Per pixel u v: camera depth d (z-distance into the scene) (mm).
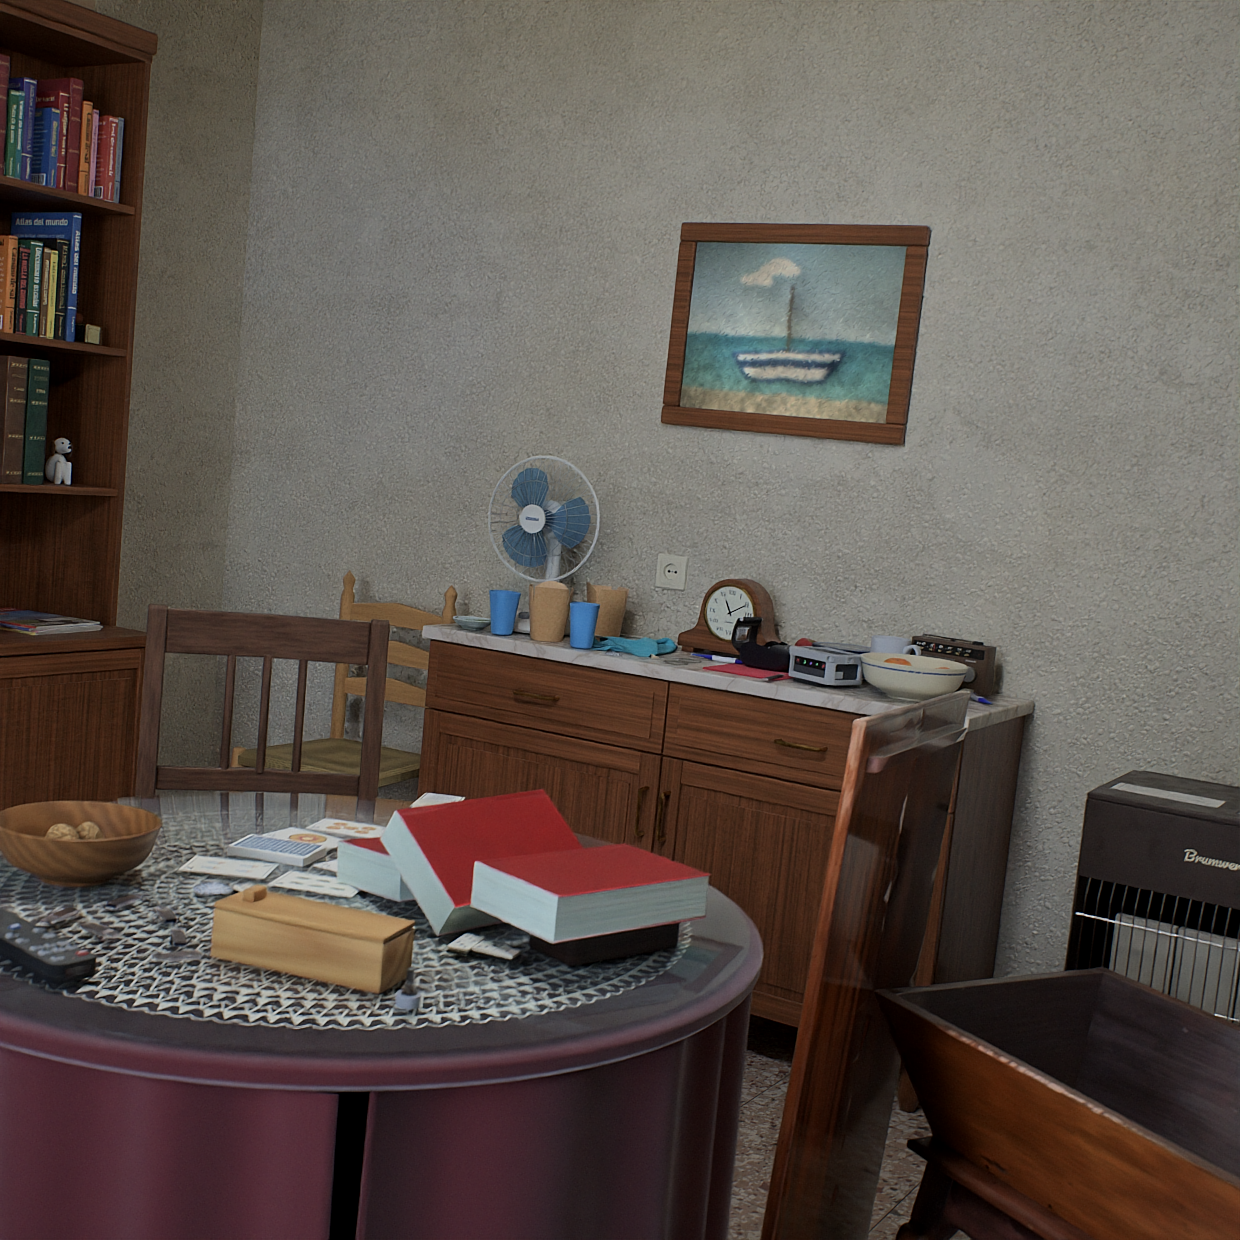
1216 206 3121
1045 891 3355
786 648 3392
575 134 3897
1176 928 2520
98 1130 1274
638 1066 1410
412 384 4195
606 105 3847
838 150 3535
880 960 2166
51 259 3617
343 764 3891
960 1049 2021
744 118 3654
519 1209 1329
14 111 3480
